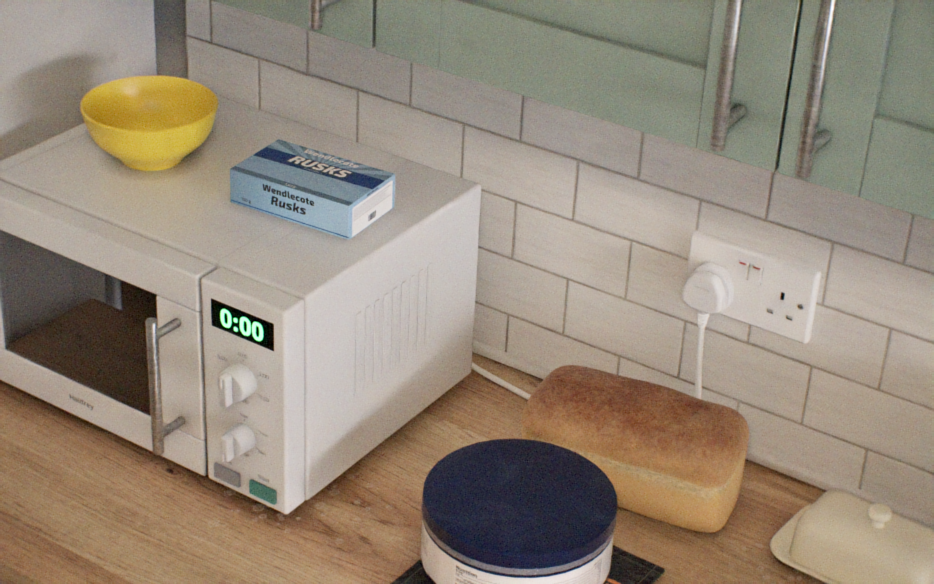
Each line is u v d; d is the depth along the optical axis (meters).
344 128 2.104
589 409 1.815
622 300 1.968
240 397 1.737
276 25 2.100
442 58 1.559
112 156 1.954
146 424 1.879
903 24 1.307
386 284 1.824
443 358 1.982
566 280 2.003
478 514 1.697
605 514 1.703
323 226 1.816
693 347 1.938
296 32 2.086
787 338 1.862
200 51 2.190
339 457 1.856
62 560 1.755
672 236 1.894
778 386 1.894
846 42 1.330
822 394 1.866
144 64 2.181
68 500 1.840
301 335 1.719
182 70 2.234
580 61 1.476
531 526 1.684
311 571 1.755
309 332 1.728
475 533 1.670
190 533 1.800
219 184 1.905
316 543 1.793
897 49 1.318
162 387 1.837
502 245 2.036
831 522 1.756
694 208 1.863
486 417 2.001
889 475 1.858
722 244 1.851
